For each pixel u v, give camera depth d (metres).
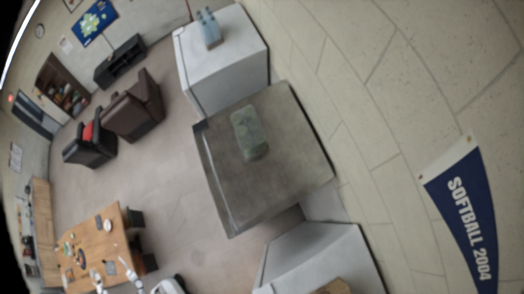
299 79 1.009
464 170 0.261
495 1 0.082
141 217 2.333
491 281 0.143
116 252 1.528
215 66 1.166
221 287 2.156
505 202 0.143
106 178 2.539
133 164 2.657
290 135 1.024
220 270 2.237
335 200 1.164
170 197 2.527
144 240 2.277
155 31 3.359
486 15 0.114
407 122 0.417
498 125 0.155
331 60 0.656
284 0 0.774
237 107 1.071
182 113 2.967
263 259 1.433
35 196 1.437
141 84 2.425
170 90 3.116
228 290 2.148
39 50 1.125
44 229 1.469
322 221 1.691
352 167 0.808
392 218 0.609
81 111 2.967
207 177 0.947
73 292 1.094
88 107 3.031
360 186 0.791
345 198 0.999
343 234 0.875
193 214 2.470
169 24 3.458
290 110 1.071
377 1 0.349
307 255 0.907
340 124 0.782
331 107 0.799
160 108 2.765
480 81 0.178
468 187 0.253
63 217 2.109
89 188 2.437
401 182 0.510
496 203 0.170
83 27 1.891
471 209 0.245
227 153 0.986
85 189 2.418
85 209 2.287
